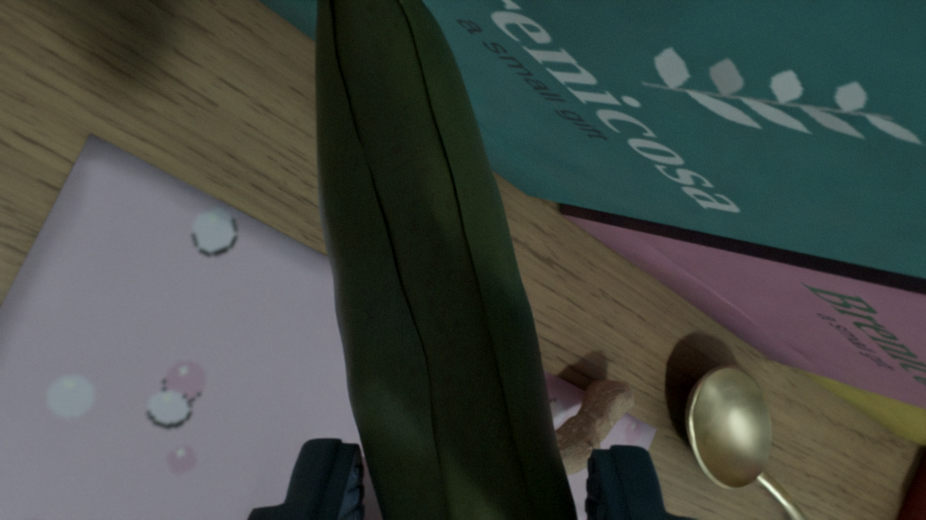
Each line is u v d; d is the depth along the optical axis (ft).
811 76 0.600
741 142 0.751
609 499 0.519
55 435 0.975
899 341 1.151
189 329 1.039
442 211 0.527
